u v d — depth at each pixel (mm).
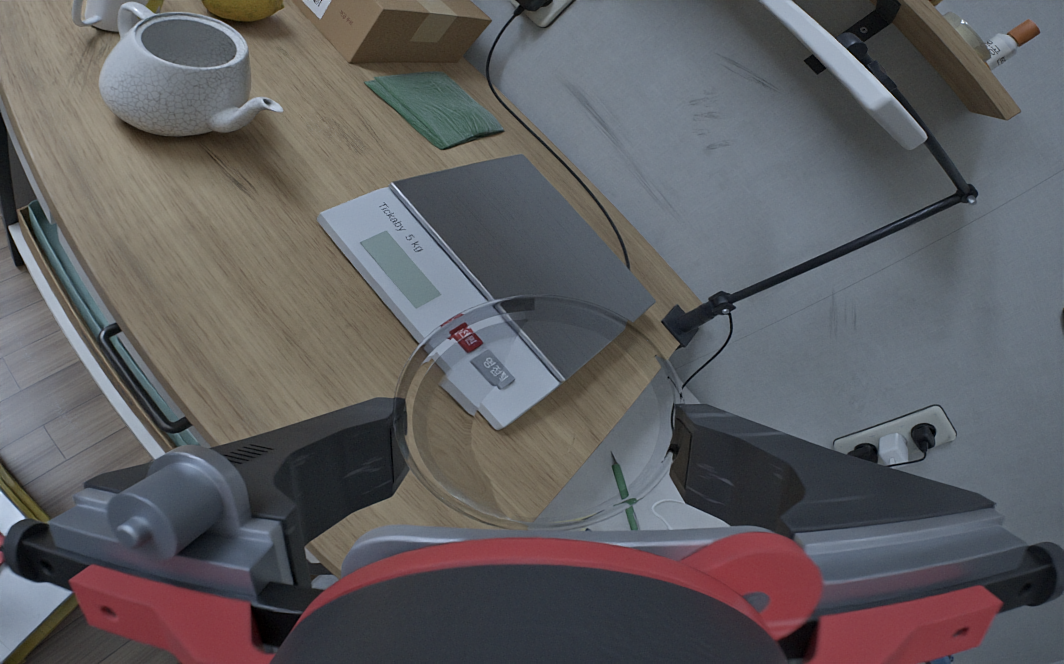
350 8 513
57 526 62
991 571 59
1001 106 312
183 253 334
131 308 294
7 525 397
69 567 61
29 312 869
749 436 117
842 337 651
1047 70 363
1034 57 365
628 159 690
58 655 587
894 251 564
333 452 115
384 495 131
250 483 84
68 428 828
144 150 349
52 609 381
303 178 431
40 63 312
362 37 523
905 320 593
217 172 382
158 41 358
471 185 494
